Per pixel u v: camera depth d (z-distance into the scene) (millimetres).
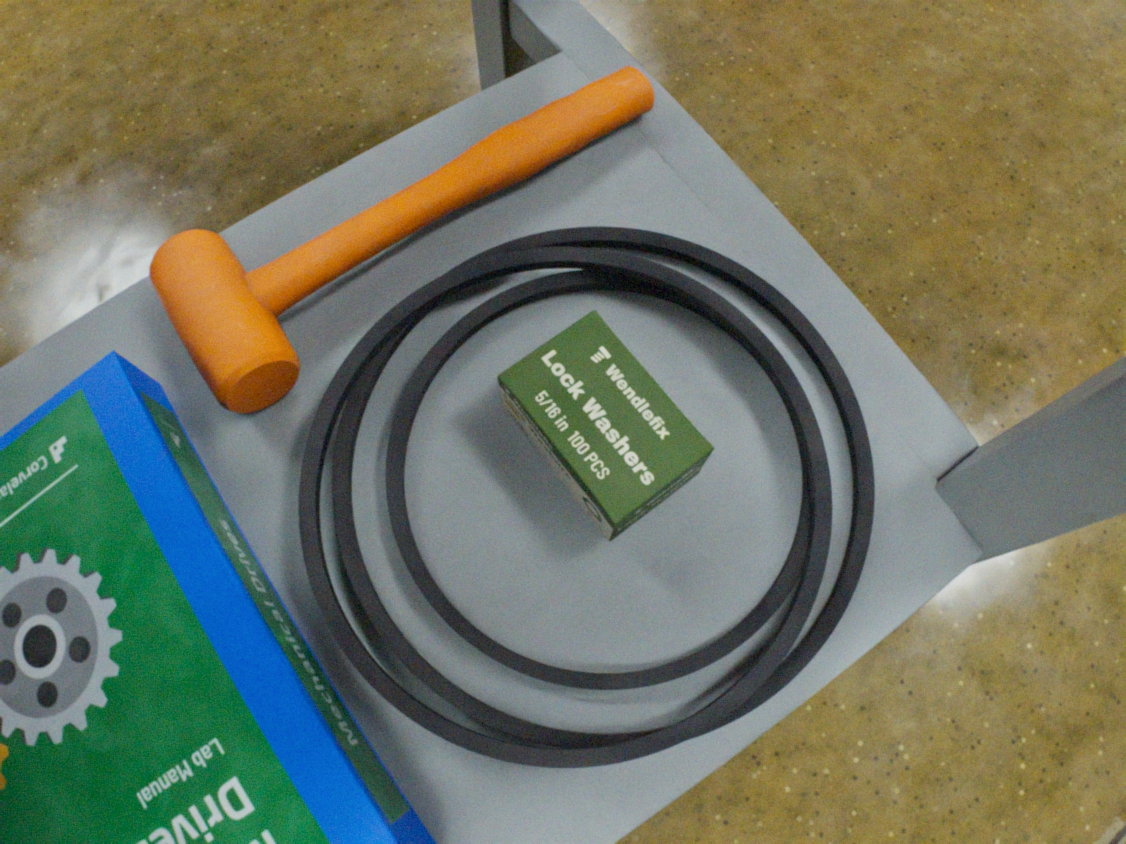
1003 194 694
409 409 400
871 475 388
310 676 339
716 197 462
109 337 427
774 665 344
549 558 386
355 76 736
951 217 684
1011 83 743
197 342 377
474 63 740
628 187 460
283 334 395
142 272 662
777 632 356
